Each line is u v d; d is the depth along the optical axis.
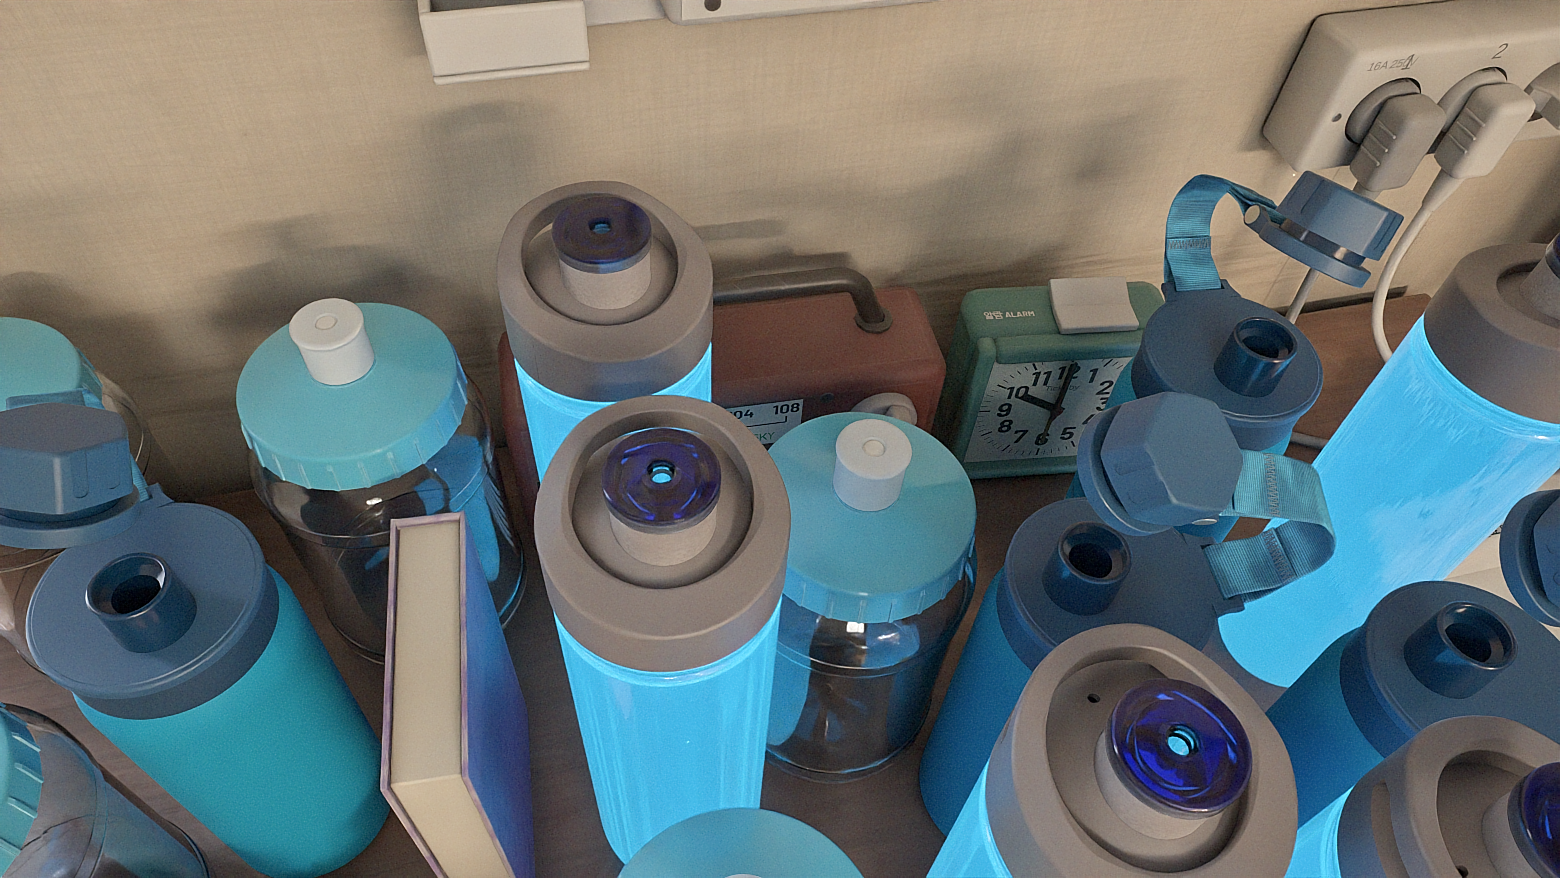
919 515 0.383
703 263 0.361
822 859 0.311
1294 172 0.627
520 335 0.345
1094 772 0.256
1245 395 0.411
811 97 0.502
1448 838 0.250
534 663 0.536
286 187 0.470
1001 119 0.541
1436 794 0.247
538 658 0.537
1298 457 0.639
